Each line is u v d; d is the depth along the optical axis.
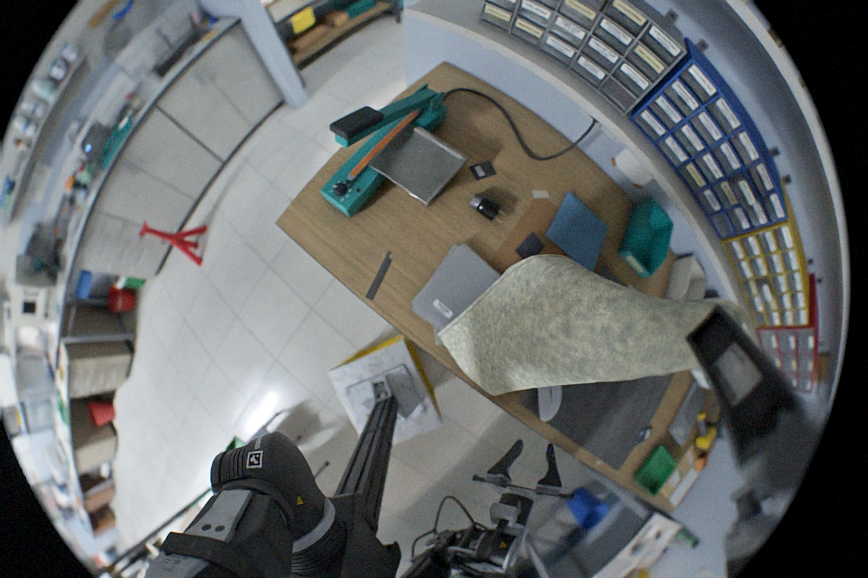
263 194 1.457
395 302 0.483
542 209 0.504
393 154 0.458
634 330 0.116
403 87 1.550
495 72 0.503
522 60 0.280
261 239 1.423
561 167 0.517
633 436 0.439
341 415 1.307
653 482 0.411
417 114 0.470
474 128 0.527
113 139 0.610
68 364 0.558
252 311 1.372
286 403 1.310
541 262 0.250
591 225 0.496
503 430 1.294
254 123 1.424
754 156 0.103
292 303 1.378
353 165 0.464
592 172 0.518
